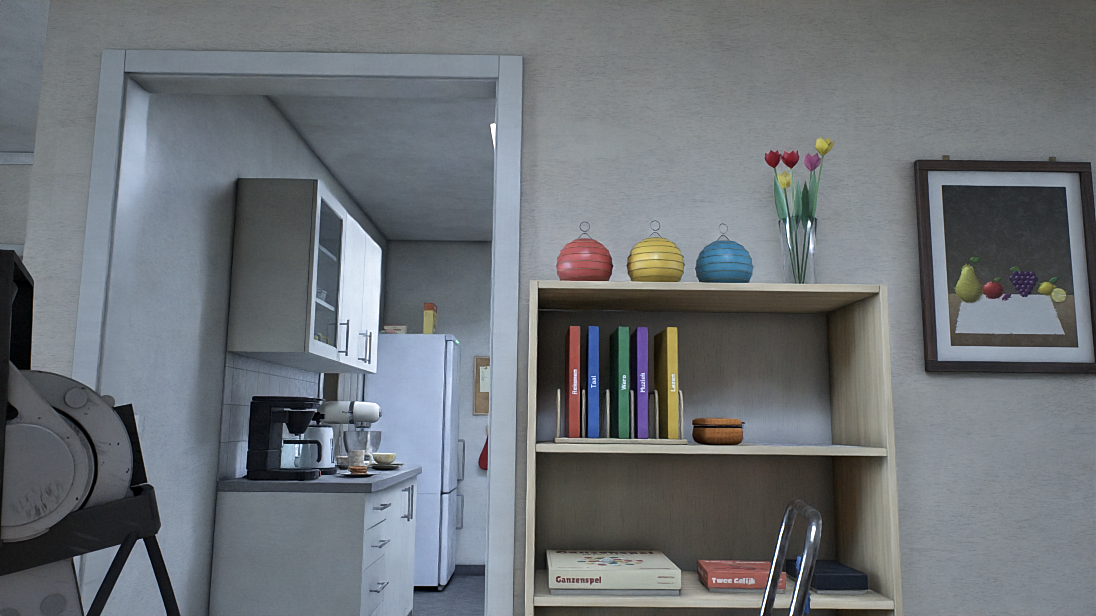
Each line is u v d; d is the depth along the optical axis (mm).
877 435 1822
